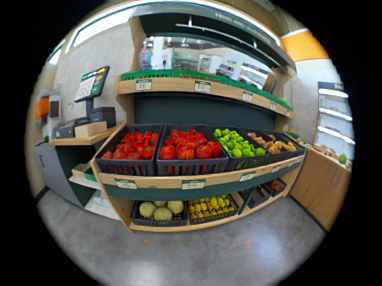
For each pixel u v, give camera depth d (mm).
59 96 422
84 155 678
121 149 529
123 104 620
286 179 921
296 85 899
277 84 903
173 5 218
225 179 468
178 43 614
